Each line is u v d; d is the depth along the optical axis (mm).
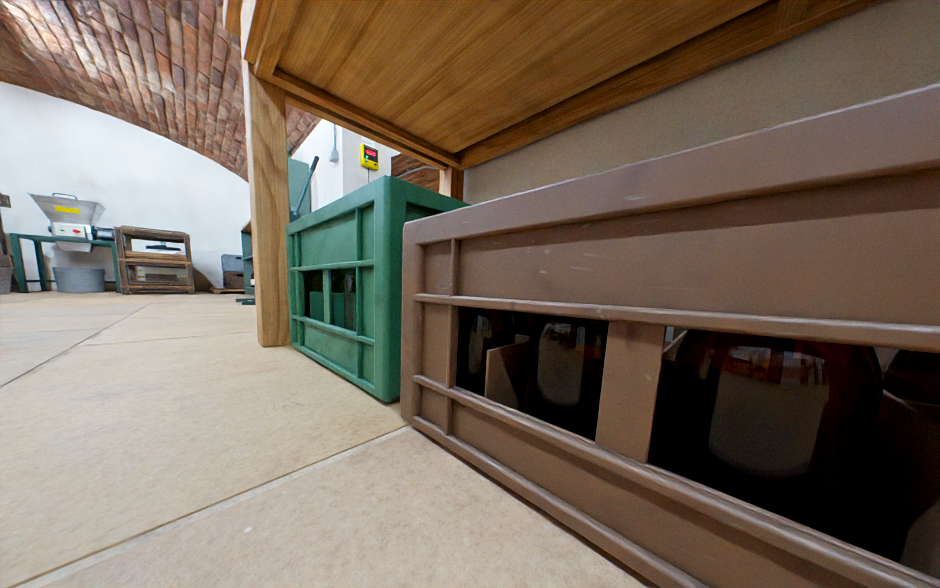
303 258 502
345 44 473
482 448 207
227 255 3104
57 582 128
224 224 3363
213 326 843
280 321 605
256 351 557
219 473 203
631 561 131
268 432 260
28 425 261
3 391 340
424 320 249
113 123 2692
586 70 515
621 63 497
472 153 855
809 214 92
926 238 77
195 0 1418
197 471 205
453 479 203
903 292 80
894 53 382
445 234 210
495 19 422
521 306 165
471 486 196
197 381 385
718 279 109
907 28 374
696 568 119
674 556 125
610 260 136
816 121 85
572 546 153
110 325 814
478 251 197
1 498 175
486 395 206
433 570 138
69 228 2316
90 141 2611
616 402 138
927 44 365
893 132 76
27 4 1607
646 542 132
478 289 200
